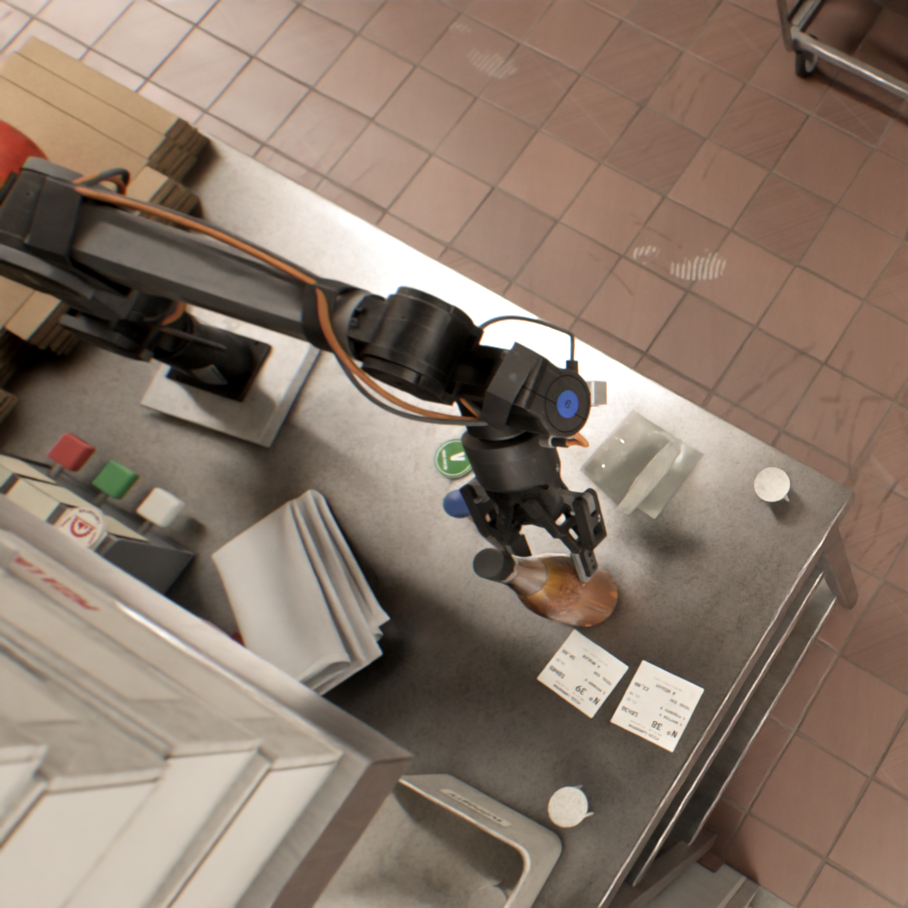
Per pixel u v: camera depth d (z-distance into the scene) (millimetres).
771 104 2045
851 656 1754
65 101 950
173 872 289
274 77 2057
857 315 1924
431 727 844
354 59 2068
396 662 858
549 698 851
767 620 869
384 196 1986
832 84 2061
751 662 872
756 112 2040
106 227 542
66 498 822
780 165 2009
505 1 2108
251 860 318
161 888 288
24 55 963
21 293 898
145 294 776
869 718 1727
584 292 1935
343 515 892
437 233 1966
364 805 350
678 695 851
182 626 361
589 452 908
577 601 767
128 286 570
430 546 885
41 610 295
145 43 2076
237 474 901
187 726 275
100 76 957
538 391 599
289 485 899
